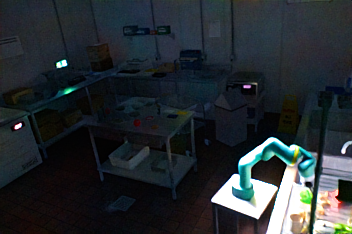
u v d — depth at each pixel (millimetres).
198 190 3556
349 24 4056
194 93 5663
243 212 1879
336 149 2831
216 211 2044
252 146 4402
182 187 3638
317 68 4480
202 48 5201
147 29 5367
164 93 5717
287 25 4421
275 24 4491
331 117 3214
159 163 3745
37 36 4907
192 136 3631
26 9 4675
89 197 3620
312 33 4312
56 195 3717
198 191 3538
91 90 6188
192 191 3548
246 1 4542
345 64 4284
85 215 3321
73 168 4285
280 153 1686
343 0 3972
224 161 4094
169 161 3154
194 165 3811
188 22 5117
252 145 4429
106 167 3780
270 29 4554
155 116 3501
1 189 3950
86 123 3498
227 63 5106
